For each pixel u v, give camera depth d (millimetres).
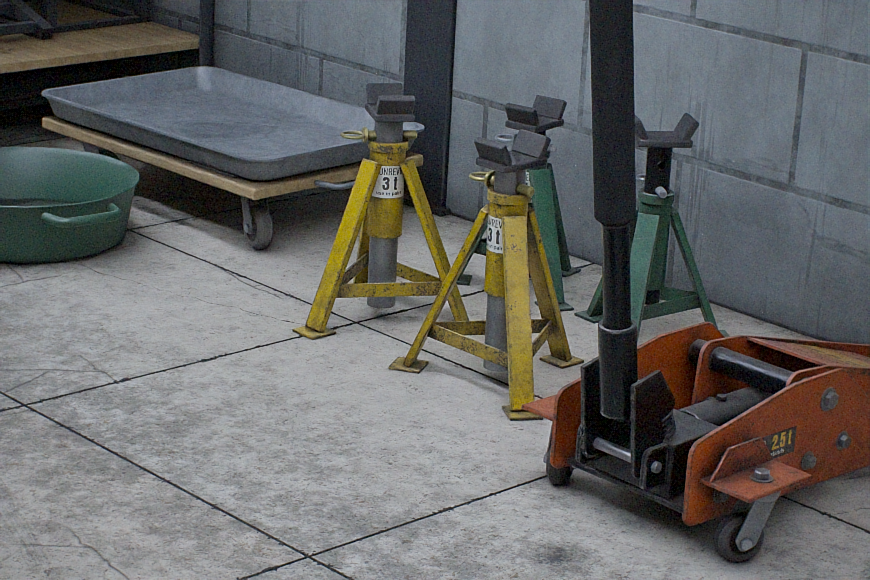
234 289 3430
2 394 2948
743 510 2546
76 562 2452
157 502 2623
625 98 2377
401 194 3262
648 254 3205
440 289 3061
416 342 3095
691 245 3493
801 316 3352
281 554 2500
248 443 2818
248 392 2996
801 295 3345
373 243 3285
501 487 2721
